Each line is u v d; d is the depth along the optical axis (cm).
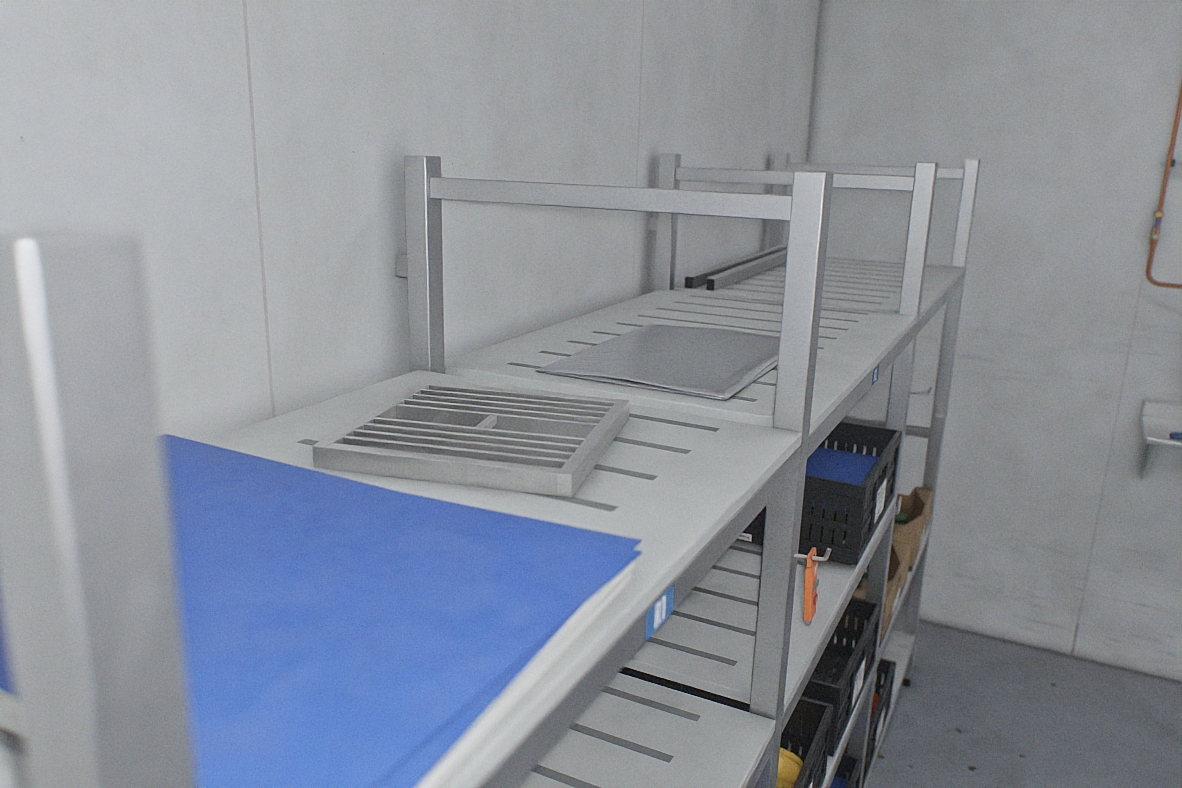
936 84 320.9
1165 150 295.1
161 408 107.3
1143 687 324.5
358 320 135.6
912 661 320.5
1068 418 326.0
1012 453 337.2
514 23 160.5
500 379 141.6
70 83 92.2
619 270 213.3
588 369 142.2
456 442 102.0
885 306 209.3
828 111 339.3
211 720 51.4
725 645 146.8
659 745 122.2
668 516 89.6
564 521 87.8
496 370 143.5
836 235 348.2
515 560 71.8
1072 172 308.2
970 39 313.0
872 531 186.7
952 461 347.7
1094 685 325.0
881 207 338.5
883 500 193.5
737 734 124.8
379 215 136.4
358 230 132.8
